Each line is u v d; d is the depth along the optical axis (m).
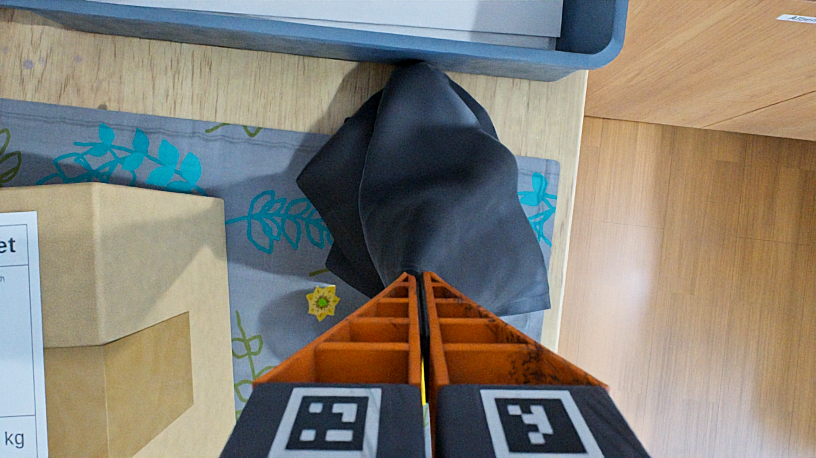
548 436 0.074
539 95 0.265
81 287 0.155
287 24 0.213
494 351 0.103
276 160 0.266
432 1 0.258
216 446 0.235
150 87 0.269
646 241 1.114
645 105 0.924
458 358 0.104
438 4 0.258
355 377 0.106
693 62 0.692
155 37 0.259
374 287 0.246
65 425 0.154
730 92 0.798
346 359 0.105
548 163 0.263
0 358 0.154
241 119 0.268
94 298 0.155
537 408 0.081
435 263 0.181
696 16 0.558
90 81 0.270
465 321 0.120
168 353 0.194
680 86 0.797
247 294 0.265
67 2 0.215
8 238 0.155
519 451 0.071
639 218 1.115
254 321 0.265
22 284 0.155
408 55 0.237
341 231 0.244
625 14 0.210
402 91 0.240
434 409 0.095
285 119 0.267
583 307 1.114
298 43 0.238
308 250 0.265
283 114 0.267
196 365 0.219
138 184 0.267
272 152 0.266
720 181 1.113
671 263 1.112
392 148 0.242
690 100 0.863
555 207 0.262
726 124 0.991
